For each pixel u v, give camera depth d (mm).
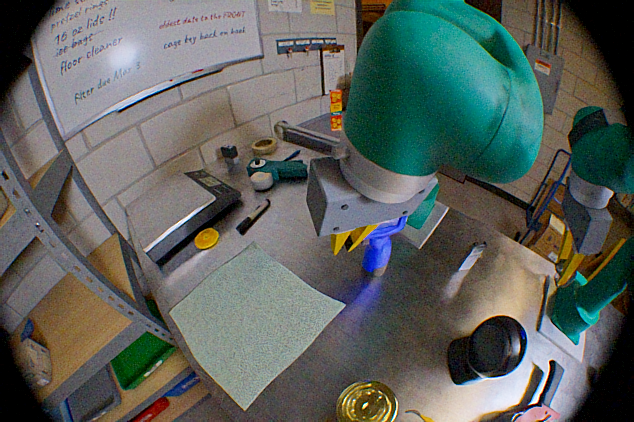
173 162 766
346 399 233
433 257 474
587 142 100
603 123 70
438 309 379
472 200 1916
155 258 492
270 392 294
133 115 555
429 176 129
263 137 1040
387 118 99
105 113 458
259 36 742
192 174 739
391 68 79
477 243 379
